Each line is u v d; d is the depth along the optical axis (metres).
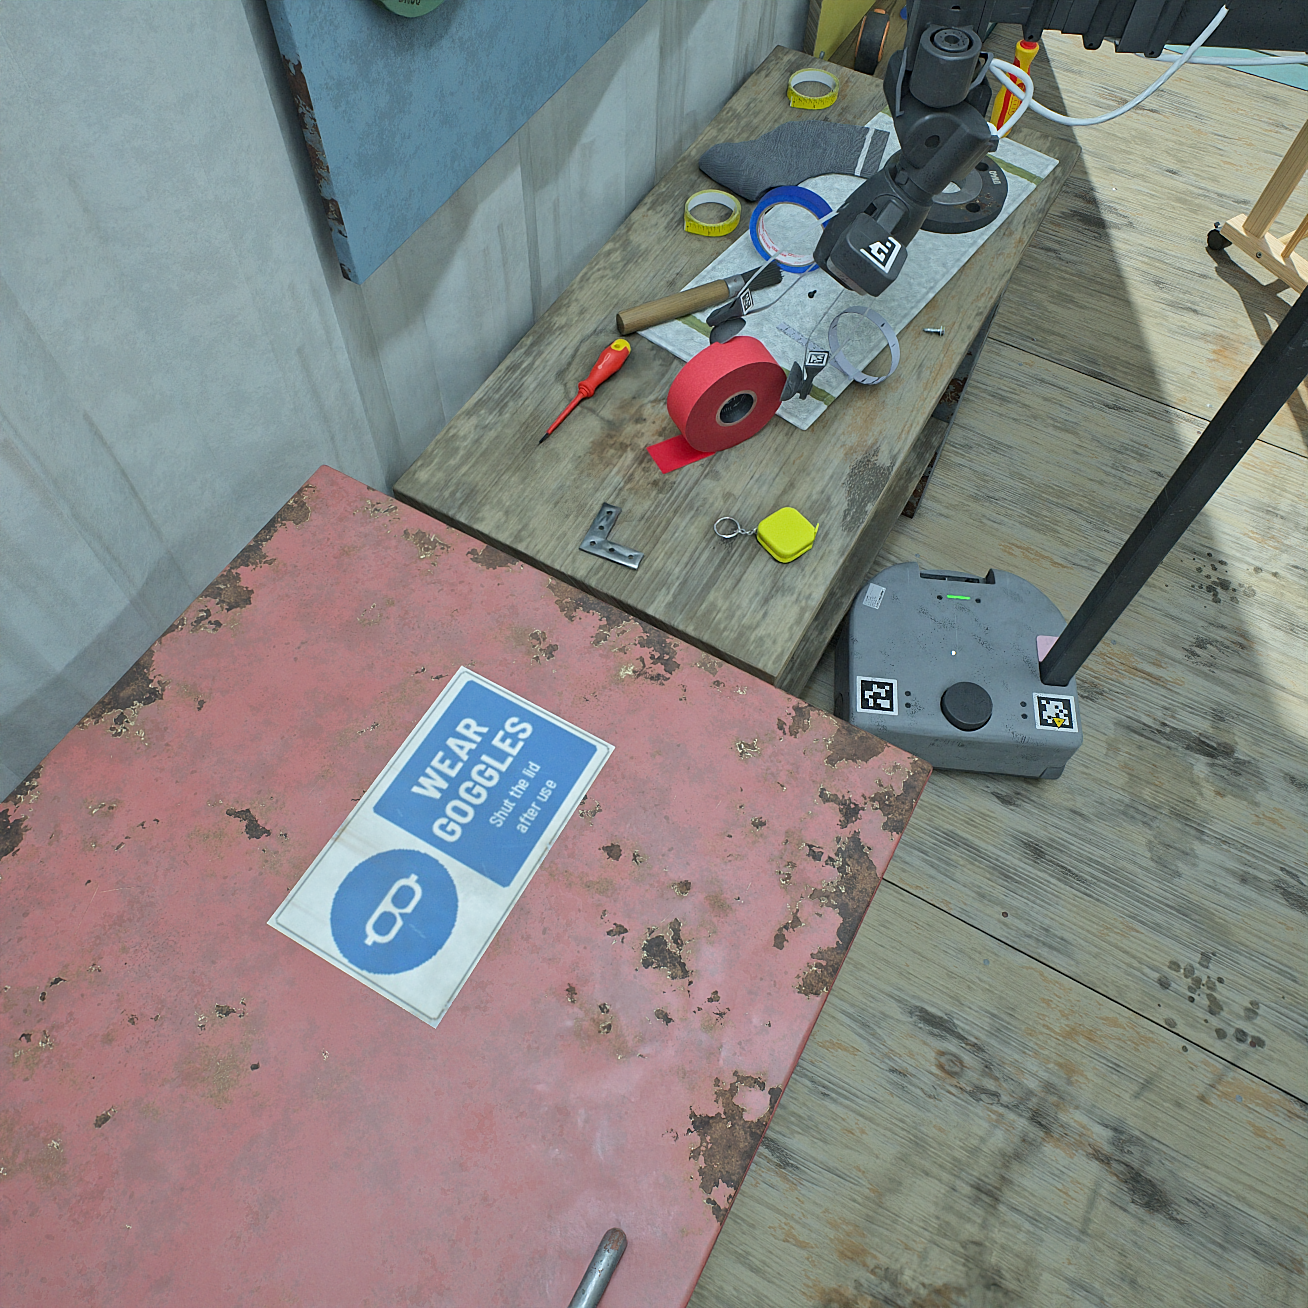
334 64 0.740
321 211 0.847
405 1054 0.599
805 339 1.181
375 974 0.620
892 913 1.596
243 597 0.747
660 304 1.170
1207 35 0.821
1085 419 2.099
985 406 2.111
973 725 1.565
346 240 0.834
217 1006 0.610
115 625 0.825
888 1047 1.501
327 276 0.869
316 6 0.704
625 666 0.726
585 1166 0.573
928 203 0.890
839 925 0.640
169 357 0.797
